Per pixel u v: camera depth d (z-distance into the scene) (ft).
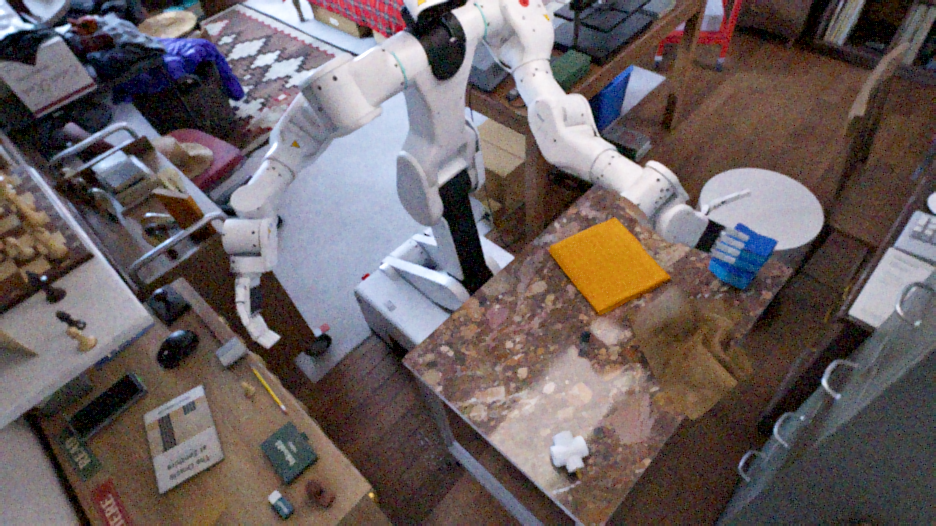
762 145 9.224
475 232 5.380
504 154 8.381
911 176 8.452
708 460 6.071
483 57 6.247
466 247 5.376
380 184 9.514
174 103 9.580
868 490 3.423
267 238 3.715
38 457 3.814
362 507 3.648
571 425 3.841
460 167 4.738
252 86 11.955
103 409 3.970
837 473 3.534
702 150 9.291
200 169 7.899
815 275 6.795
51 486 3.657
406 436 6.587
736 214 6.107
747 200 6.223
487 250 6.719
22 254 2.888
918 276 4.478
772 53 10.891
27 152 11.234
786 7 10.398
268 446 3.677
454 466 6.226
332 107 3.477
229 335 4.359
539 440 3.796
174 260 5.168
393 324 6.214
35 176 3.453
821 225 5.888
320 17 13.464
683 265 4.627
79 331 2.501
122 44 8.680
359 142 10.333
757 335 6.985
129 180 5.657
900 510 3.329
